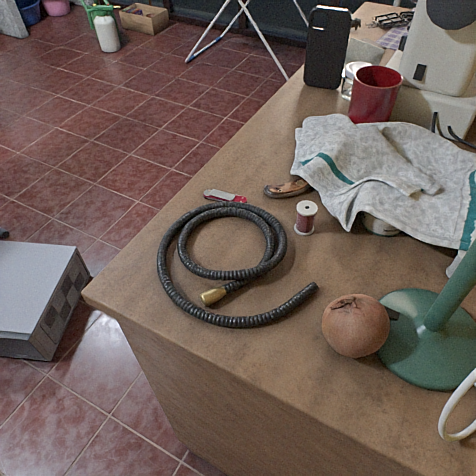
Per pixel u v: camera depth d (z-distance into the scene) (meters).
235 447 0.770
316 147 0.662
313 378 0.452
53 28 3.030
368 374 0.455
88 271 1.469
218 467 1.040
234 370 0.459
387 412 0.428
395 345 0.459
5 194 1.793
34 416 1.159
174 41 2.855
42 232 1.637
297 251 0.575
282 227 0.592
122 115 2.216
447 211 0.541
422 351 0.449
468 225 0.523
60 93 2.384
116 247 1.583
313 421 0.434
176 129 2.121
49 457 1.088
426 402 0.434
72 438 1.119
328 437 0.475
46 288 1.254
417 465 0.394
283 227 0.607
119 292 0.531
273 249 0.564
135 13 2.898
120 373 1.242
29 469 1.069
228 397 0.564
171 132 2.105
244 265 0.559
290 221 0.615
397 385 0.447
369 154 0.662
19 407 1.176
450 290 0.397
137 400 1.187
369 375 0.454
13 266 1.313
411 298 0.500
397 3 2.135
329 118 0.763
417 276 0.545
